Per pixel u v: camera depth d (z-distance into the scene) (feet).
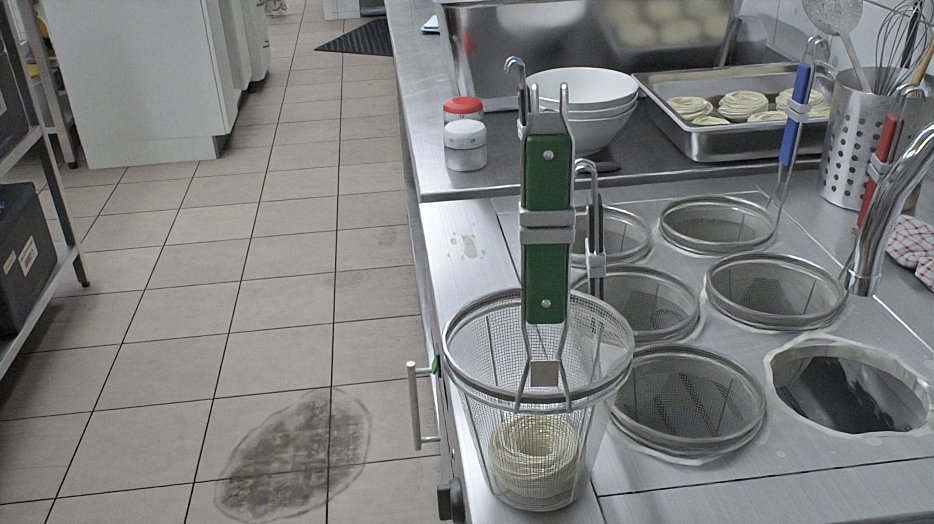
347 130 12.786
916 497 1.997
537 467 1.966
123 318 8.243
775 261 2.978
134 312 8.344
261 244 9.536
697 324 2.681
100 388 7.249
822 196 3.455
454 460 2.713
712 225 3.558
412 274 8.795
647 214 3.399
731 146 3.773
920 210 3.333
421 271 7.659
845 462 2.111
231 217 10.202
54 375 7.444
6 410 7.029
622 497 2.033
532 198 1.413
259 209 10.378
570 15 4.285
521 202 1.434
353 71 15.618
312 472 6.228
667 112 3.874
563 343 1.596
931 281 2.792
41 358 7.687
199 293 8.618
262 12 15.157
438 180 3.782
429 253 3.172
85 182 11.356
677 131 3.917
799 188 3.560
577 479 2.015
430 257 3.144
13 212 7.253
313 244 9.487
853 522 1.942
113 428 6.768
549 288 1.511
